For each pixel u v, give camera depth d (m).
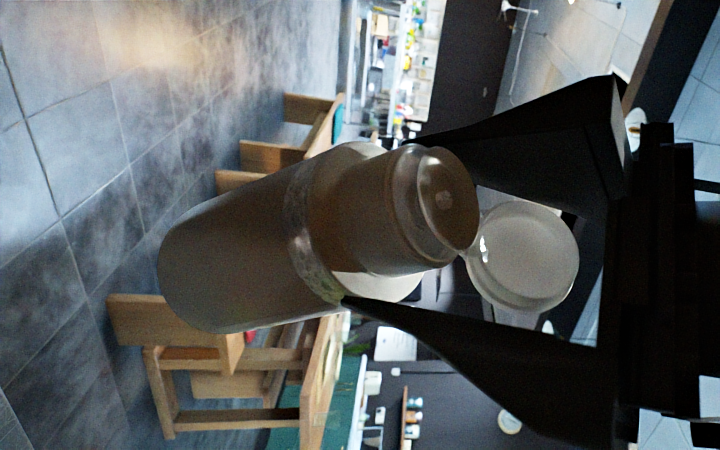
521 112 0.144
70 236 1.362
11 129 1.114
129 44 1.517
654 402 0.093
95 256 1.487
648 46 4.265
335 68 5.581
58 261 1.327
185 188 2.043
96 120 1.406
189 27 1.893
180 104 1.901
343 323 2.893
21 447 0.174
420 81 12.754
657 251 0.104
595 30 6.833
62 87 1.255
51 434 1.399
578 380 0.094
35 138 1.188
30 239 1.216
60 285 1.349
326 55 4.902
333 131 3.309
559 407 0.093
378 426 4.846
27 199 1.189
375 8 7.313
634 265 0.105
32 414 1.309
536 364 0.099
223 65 2.278
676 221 0.116
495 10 12.364
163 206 1.872
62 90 1.257
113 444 1.748
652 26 4.237
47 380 1.351
